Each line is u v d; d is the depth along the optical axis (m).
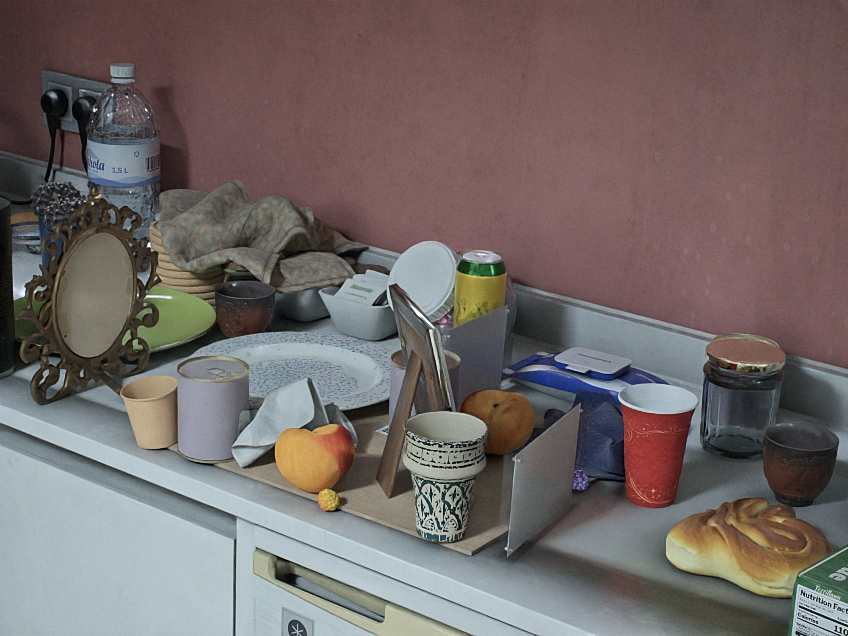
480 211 2.238
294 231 2.222
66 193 2.348
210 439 1.775
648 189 2.076
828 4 1.884
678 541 1.603
